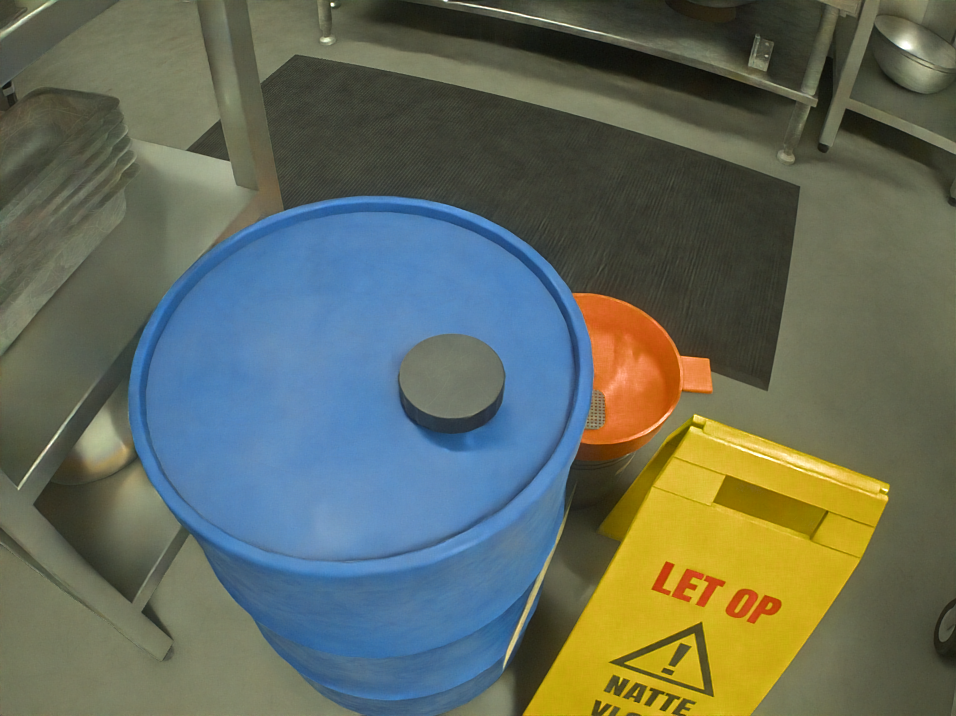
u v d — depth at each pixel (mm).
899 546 1144
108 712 955
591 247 1566
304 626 622
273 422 583
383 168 1720
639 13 1833
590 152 1776
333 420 585
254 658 1032
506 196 1661
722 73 1682
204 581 1104
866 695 983
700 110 1932
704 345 1409
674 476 627
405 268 687
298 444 571
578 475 1084
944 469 1238
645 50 1728
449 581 557
